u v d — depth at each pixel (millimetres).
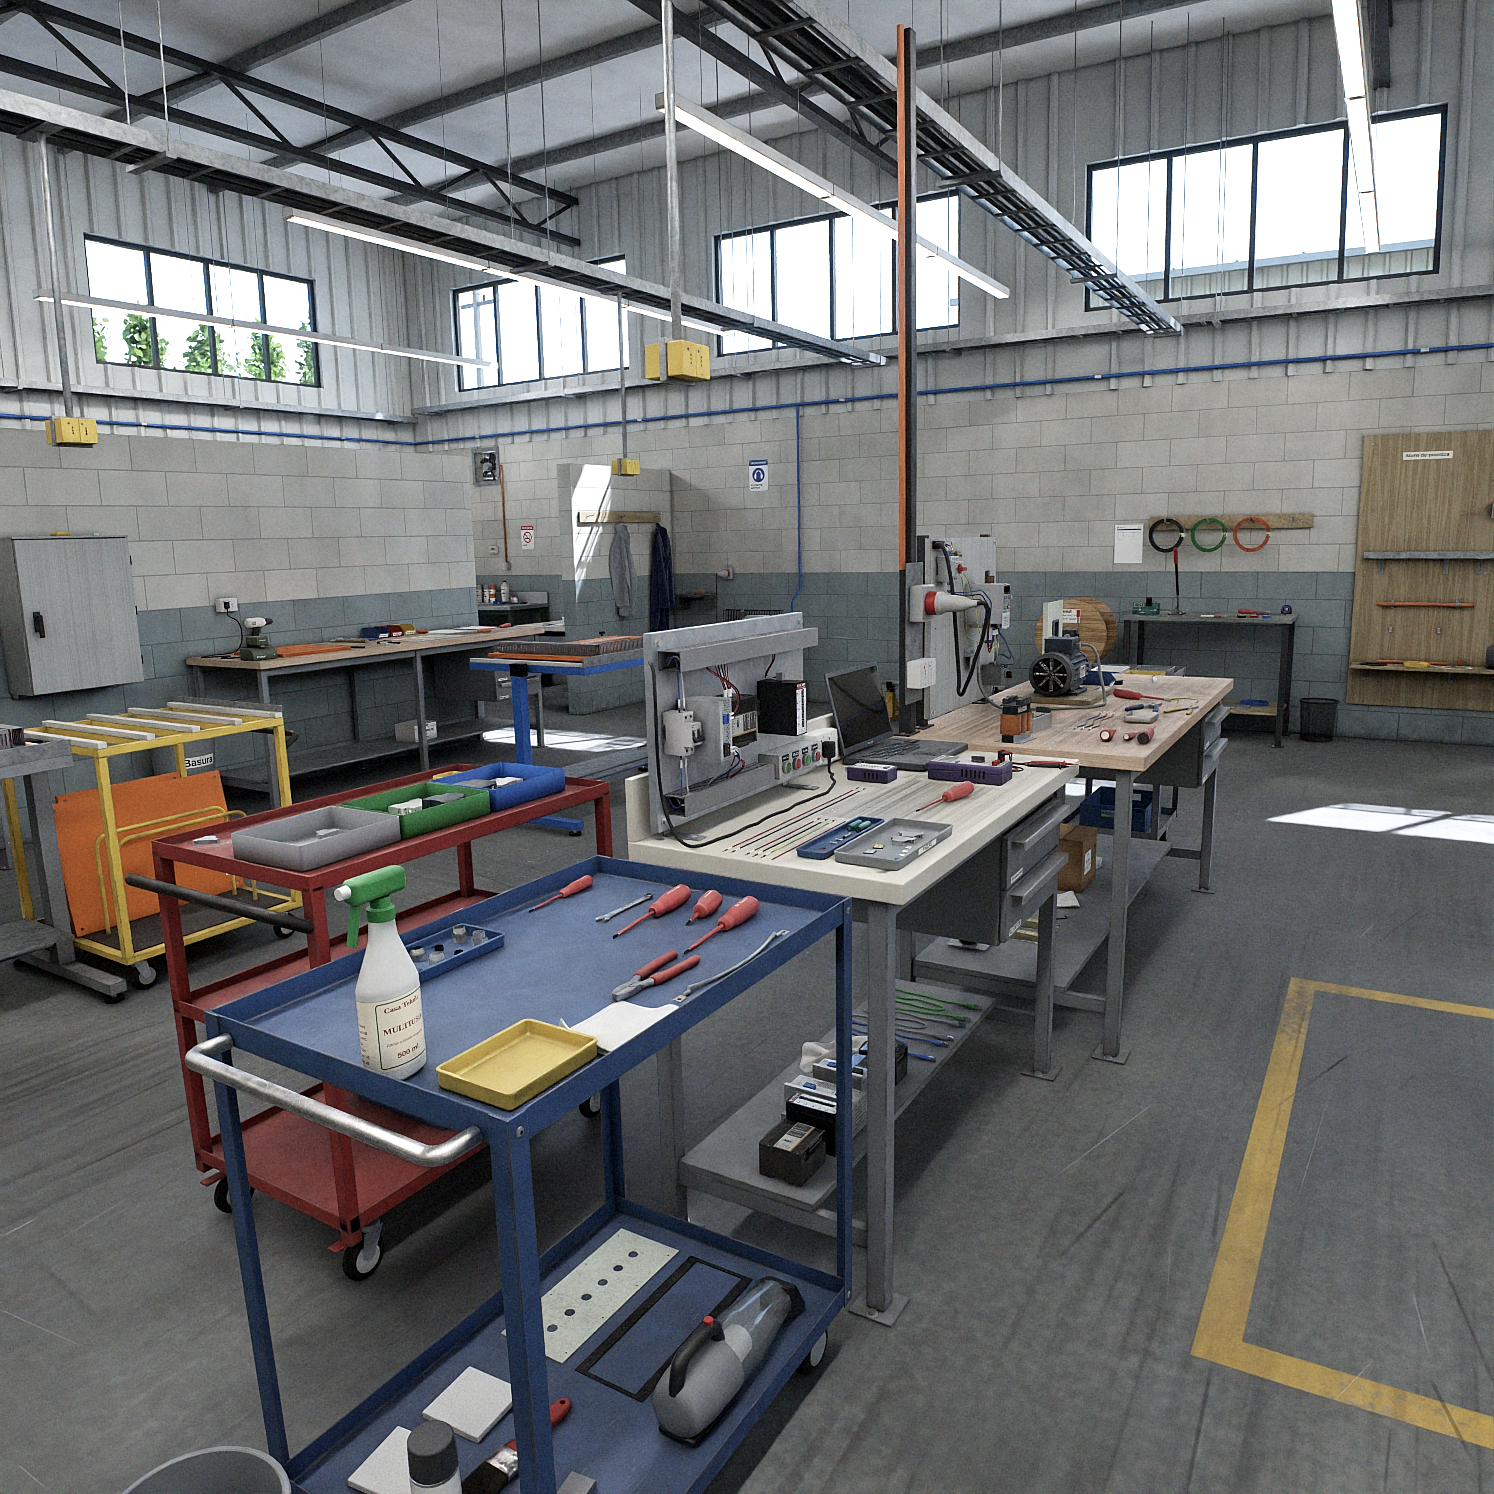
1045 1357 1957
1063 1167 2563
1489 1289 2072
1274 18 7139
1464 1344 1931
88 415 9145
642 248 10238
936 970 3356
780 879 2007
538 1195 2507
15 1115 2888
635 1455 1616
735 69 6668
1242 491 7893
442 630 8038
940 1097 2910
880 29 7307
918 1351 1984
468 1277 2221
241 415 10387
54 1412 1853
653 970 1600
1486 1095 2803
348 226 6005
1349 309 7244
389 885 1263
